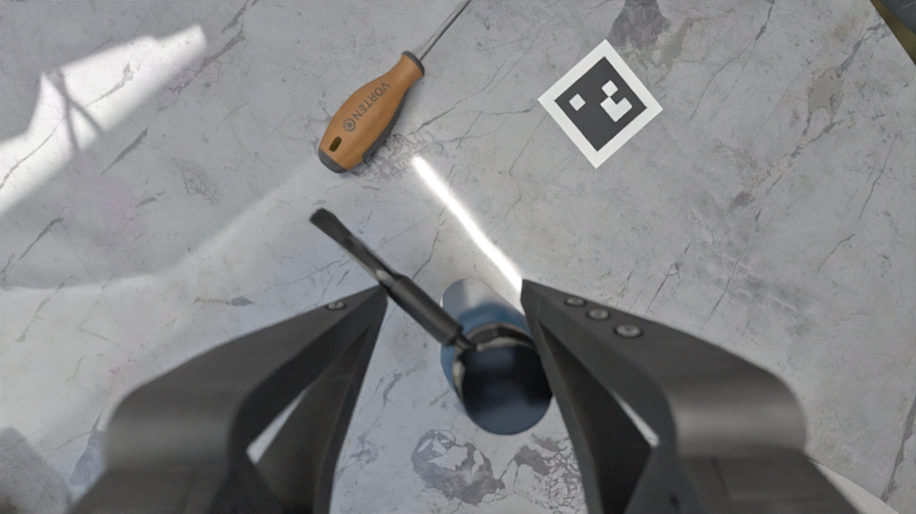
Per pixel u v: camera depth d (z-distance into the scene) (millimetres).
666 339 65
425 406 251
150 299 241
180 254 241
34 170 235
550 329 96
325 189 243
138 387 53
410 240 247
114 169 237
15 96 233
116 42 234
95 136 236
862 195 259
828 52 254
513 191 248
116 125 236
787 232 257
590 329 73
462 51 243
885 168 258
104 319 240
